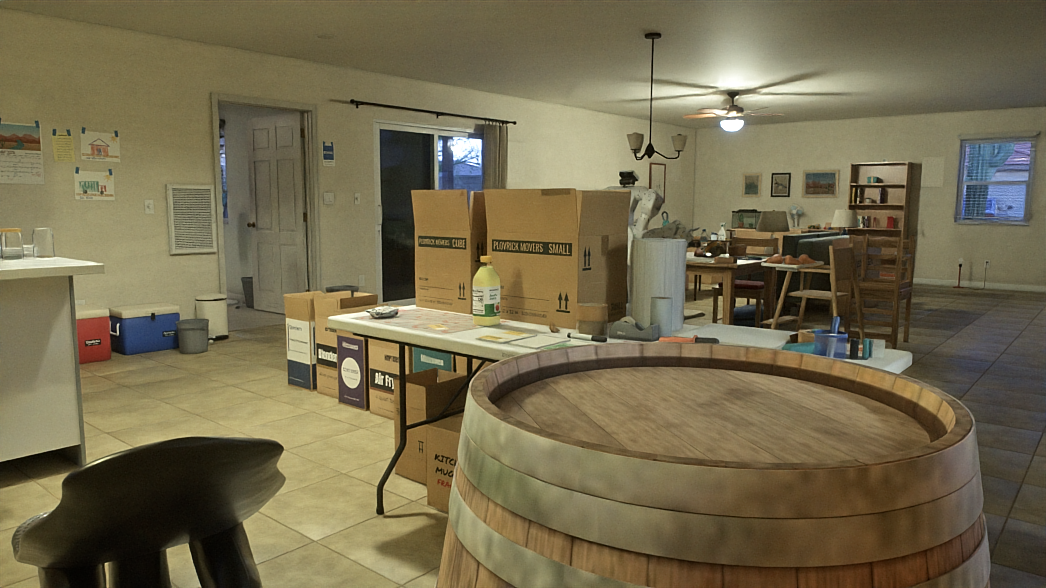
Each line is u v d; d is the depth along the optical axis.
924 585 0.642
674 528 0.629
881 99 9.258
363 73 7.435
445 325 2.545
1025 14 5.083
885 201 11.083
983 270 10.377
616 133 11.069
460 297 2.826
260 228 7.665
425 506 2.824
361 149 7.497
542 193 2.499
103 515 1.486
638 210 11.745
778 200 12.176
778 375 1.111
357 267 7.587
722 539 0.619
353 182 7.457
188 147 6.138
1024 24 5.364
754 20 5.321
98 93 5.575
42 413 3.051
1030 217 9.962
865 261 6.371
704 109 8.466
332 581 2.259
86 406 4.157
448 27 5.597
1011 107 9.903
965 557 0.687
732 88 8.470
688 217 13.070
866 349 2.025
